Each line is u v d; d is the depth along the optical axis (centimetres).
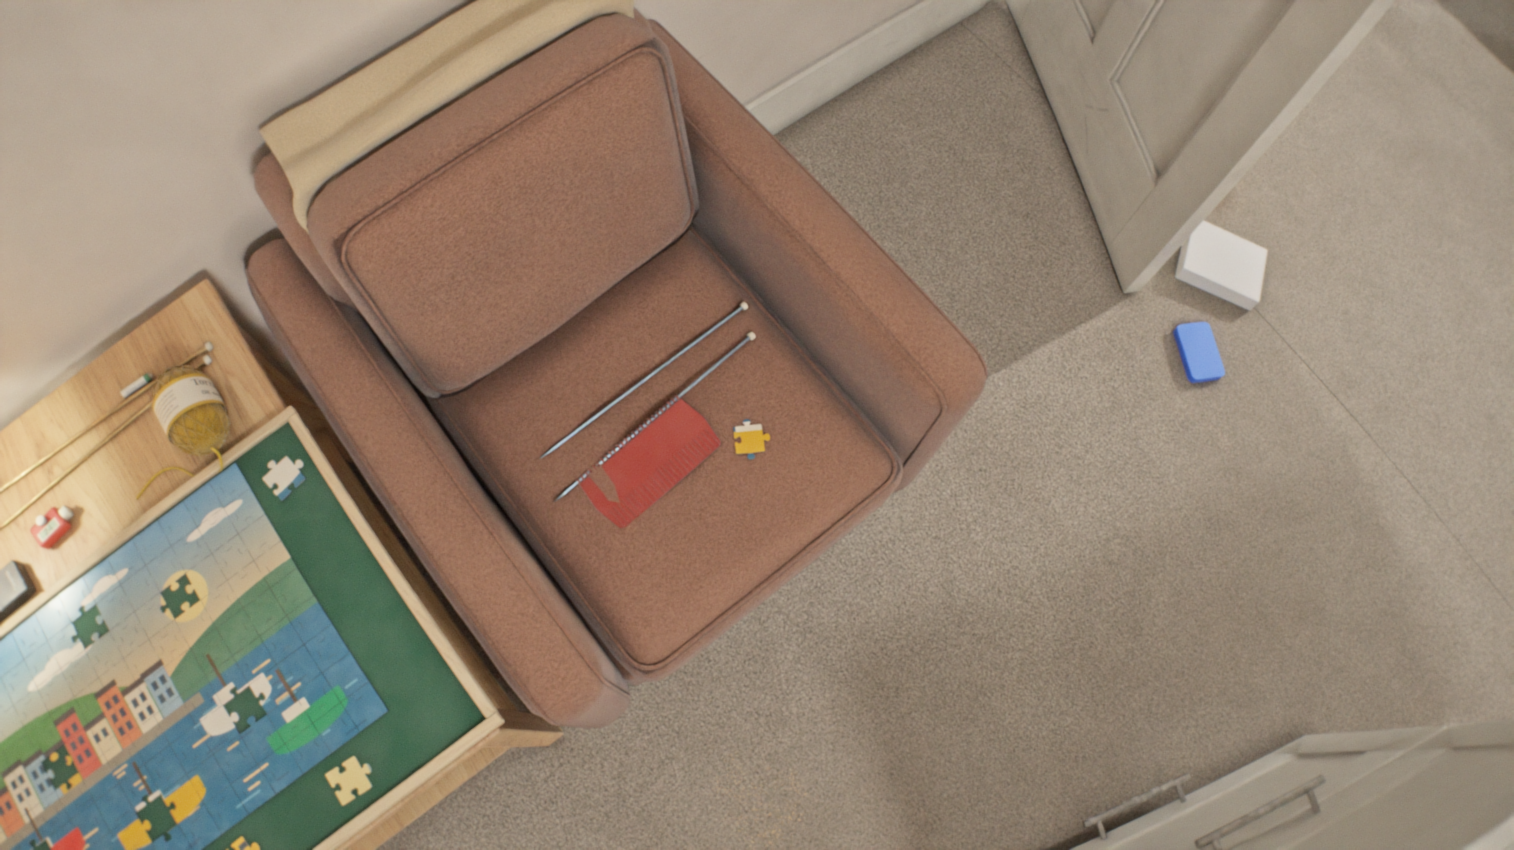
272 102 100.5
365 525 98.1
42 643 91.7
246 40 91.2
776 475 121.1
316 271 103.1
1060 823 147.8
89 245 96.4
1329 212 192.3
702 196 128.7
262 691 91.9
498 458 120.7
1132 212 171.7
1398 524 168.1
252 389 104.1
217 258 113.6
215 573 95.8
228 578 95.7
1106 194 180.1
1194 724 154.0
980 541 163.6
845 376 125.7
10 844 84.1
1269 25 123.4
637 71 102.0
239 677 92.2
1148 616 160.2
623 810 146.0
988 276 181.5
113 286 103.8
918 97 195.5
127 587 94.6
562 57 99.4
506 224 101.5
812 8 163.4
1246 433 173.0
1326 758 134.3
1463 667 158.7
